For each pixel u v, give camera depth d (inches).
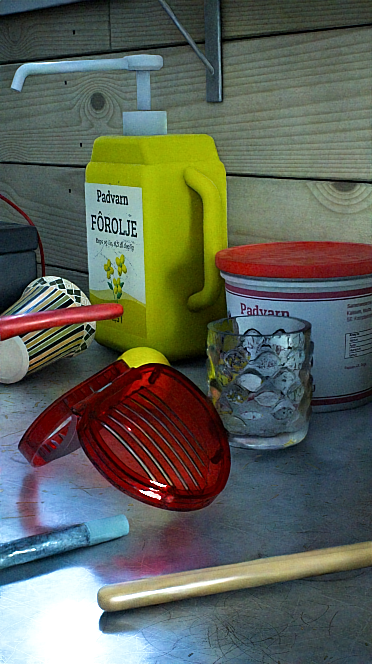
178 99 47.10
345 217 39.81
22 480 28.60
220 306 41.58
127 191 40.11
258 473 28.65
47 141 57.04
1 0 57.40
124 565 23.09
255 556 23.37
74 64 39.81
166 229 39.58
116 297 42.02
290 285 32.76
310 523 25.13
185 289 40.51
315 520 25.31
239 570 21.50
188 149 40.16
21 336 37.88
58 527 25.29
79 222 55.59
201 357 42.18
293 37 40.65
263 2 41.72
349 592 21.54
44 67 39.14
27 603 21.43
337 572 22.17
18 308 39.24
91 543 23.97
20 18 57.43
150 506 26.47
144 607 21.12
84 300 41.01
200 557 23.39
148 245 39.58
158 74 48.03
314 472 28.62
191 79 46.13
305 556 21.99
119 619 20.65
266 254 35.47
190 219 40.11
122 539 24.49
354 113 38.67
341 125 39.28
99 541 24.09
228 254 35.51
